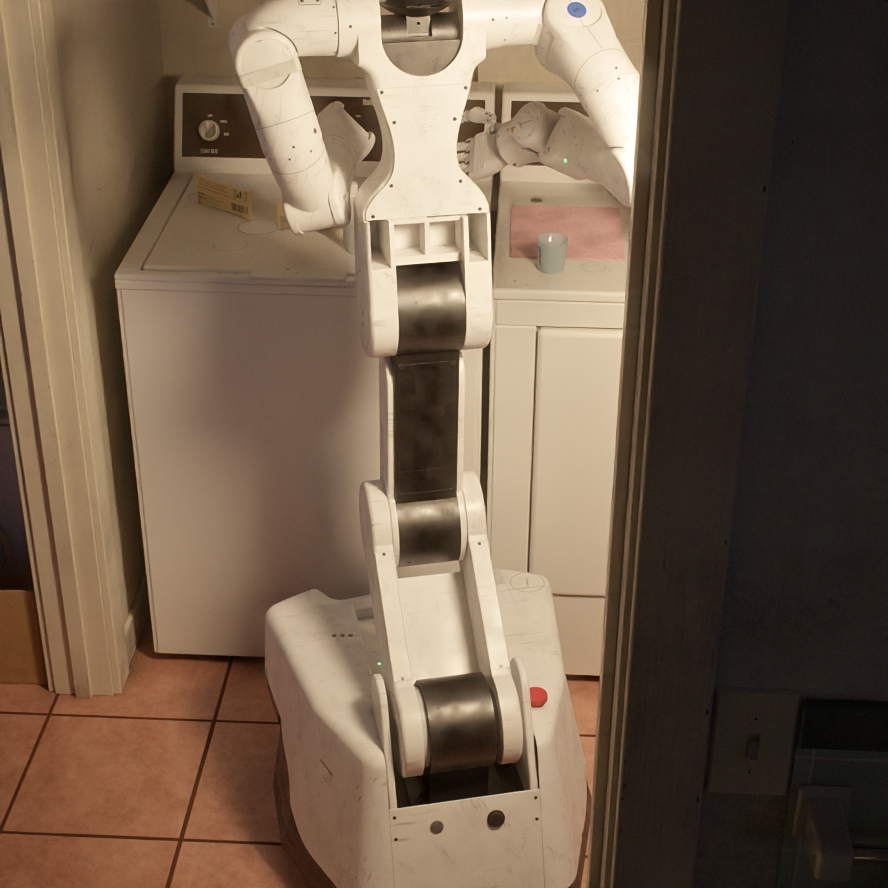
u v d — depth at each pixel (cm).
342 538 324.3
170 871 290.3
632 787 140.9
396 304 248.7
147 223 319.4
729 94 110.0
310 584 330.3
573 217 323.3
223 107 342.8
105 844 295.9
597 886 154.9
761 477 126.8
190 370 307.1
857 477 126.3
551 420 304.9
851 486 126.8
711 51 108.6
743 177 112.9
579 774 285.5
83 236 300.3
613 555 136.1
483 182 341.3
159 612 335.7
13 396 299.4
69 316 291.3
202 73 361.4
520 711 261.5
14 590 324.8
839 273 117.9
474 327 252.9
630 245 122.9
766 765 140.4
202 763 315.8
